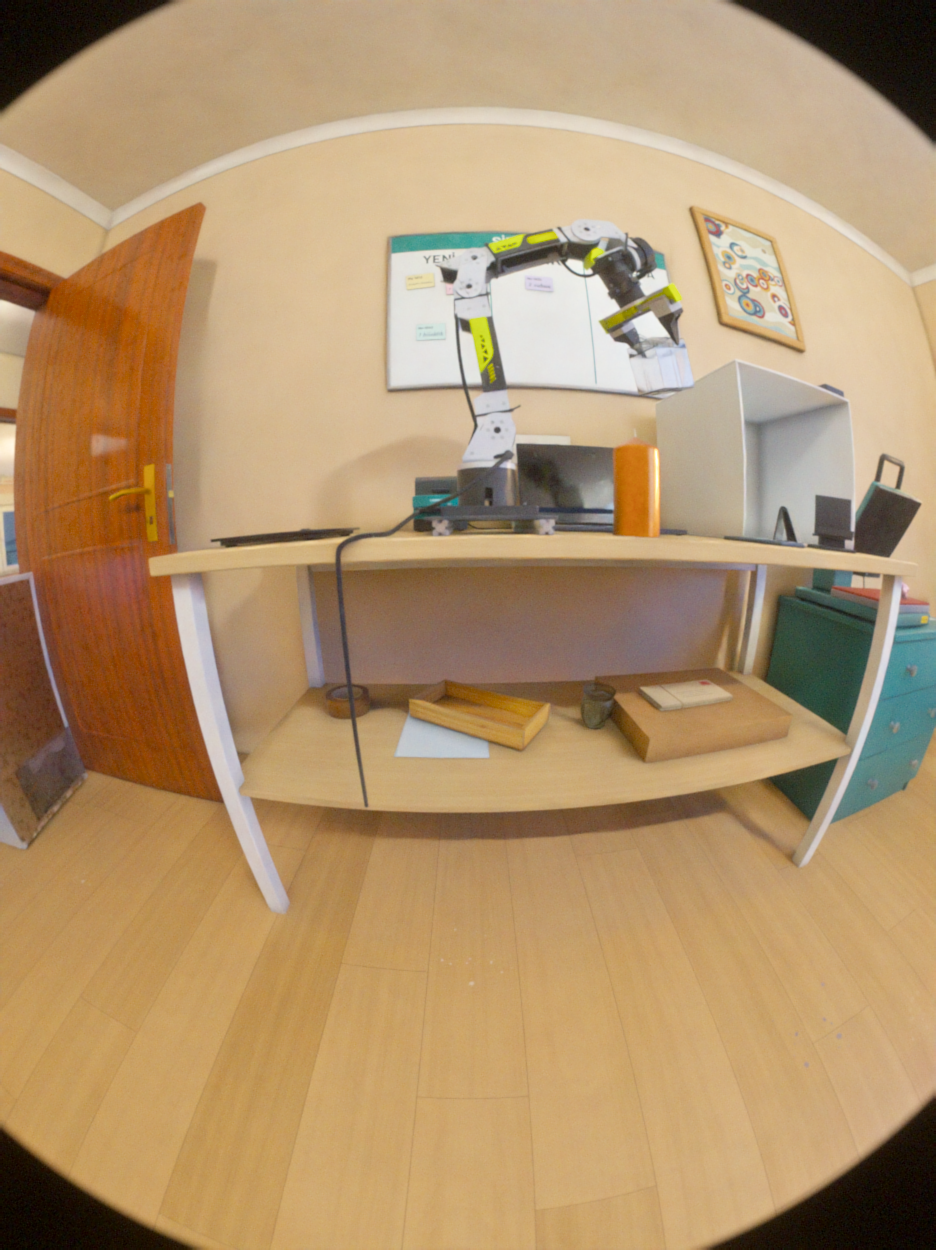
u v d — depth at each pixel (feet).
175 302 2.407
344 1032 1.523
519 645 3.898
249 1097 0.918
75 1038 0.736
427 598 3.815
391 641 3.934
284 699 4.147
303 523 3.674
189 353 3.213
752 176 2.037
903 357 2.539
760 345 2.945
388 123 2.275
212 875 2.688
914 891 1.290
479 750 2.646
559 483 3.031
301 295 3.071
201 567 1.674
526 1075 1.235
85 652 3.314
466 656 3.944
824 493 2.317
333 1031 1.519
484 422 1.810
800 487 2.611
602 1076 1.138
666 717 2.535
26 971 0.972
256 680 4.107
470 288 1.656
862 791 2.360
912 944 0.869
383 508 3.619
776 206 2.209
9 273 1.368
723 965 1.668
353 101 1.829
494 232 2.800
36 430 2.680
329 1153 0.668
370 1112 0.988
